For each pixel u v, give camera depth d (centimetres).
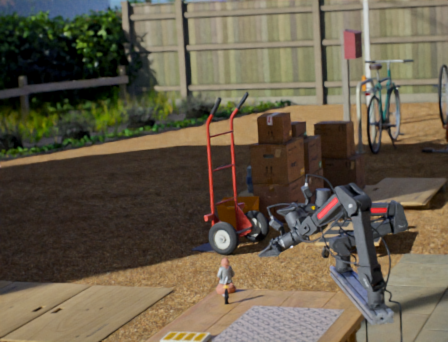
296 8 1887.8
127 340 658.4
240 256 851.2
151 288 765.5
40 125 1749.9
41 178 1282.4
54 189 1199.3
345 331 397.1
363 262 408.5
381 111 1342.1
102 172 1298.9
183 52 1961.7
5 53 1832.1
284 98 1923.6
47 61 1923.1
